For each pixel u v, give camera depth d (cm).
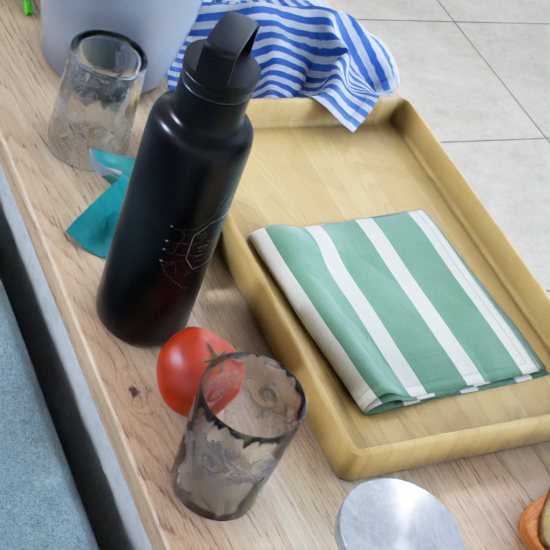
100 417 89.9
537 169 278.1
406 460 91.0
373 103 119.7
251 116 115.3
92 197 103.2
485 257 113.0
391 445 89.0
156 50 110.2
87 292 95.3
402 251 109.1
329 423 89.7
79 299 94.5
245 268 99.1
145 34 107.8
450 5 320.4
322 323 98.3
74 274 96.2
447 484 92.9
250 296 98.8
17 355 89.4
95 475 92.5
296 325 98.9
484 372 101.1
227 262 101.8
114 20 106.2
